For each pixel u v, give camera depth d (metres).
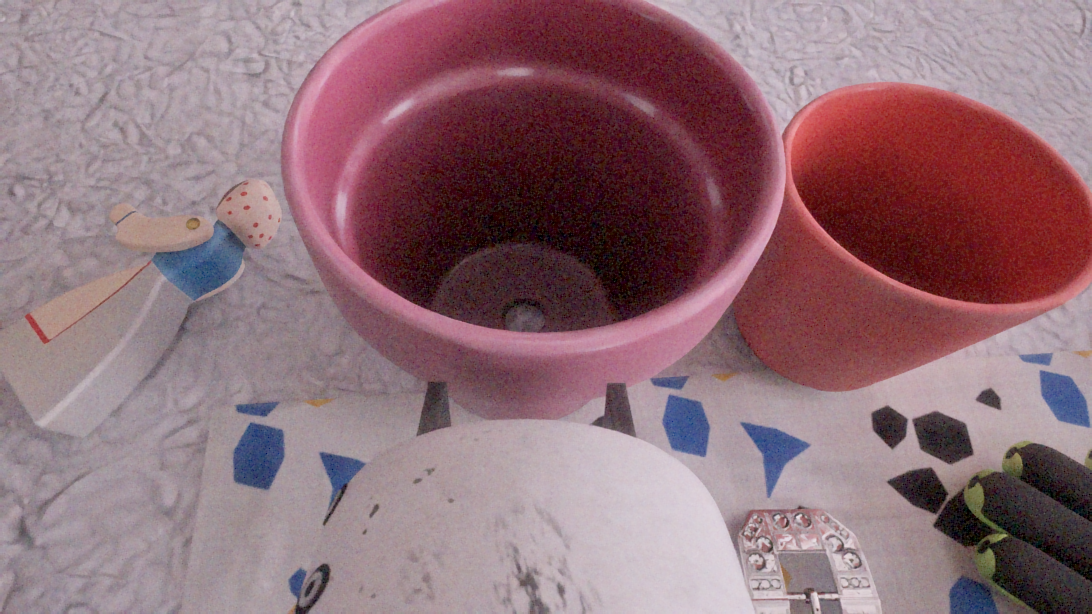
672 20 0.193
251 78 0.338
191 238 0.243
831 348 0.225
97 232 0.289
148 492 0.236
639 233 0.244
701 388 0.268
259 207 0.260
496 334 0.132
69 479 0.237
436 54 0.209
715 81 0.189
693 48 0.191
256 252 0.289
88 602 0.218
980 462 0.260
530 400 0.156
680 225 0.216
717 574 0.088
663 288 0.222
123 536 0.229
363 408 0.256
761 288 0.239
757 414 0.264
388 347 0.153
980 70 0.376
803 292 0.212
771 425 0.262
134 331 0.235
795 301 0.220
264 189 0.265
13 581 0.220
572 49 0.218
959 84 0.370
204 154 0.313
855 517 0.246
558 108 0.232
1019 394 0.276
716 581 0.086
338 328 0.273
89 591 0.220
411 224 0.239
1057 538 0.224
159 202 0.299
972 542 0.244
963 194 0.244
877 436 0.263
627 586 0.078
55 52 0.338
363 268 0.181
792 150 0.226
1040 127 0.357
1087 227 0.199
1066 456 0.240
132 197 0.299
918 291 0.180
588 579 0.078
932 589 0.235
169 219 0.245
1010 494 0.232
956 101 0.229
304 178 0.154
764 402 0.267
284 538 0.230
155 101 0.327
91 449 0.243
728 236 0.187
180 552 0.227
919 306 0.181
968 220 0.244
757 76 0.362
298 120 0.161
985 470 0.241
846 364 0.230
